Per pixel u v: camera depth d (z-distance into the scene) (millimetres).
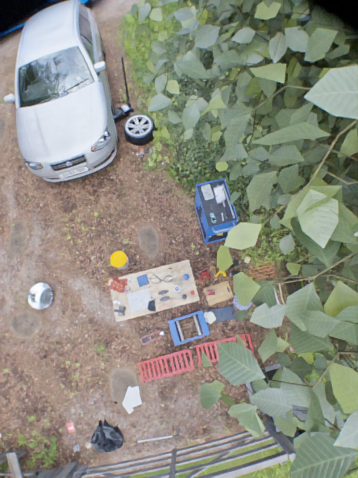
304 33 567
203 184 3877
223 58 798
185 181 4699
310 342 456
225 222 3721
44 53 4015
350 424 263
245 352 534
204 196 3816
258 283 517
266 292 519
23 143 4107
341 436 272
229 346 575
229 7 830
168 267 3630
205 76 775
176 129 4809
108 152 4349
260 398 515
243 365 536
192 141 4625
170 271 3576
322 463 397
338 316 397
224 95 834
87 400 3947
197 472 2903
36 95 4255
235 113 806
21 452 3625
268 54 760
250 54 774
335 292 447
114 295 3543
